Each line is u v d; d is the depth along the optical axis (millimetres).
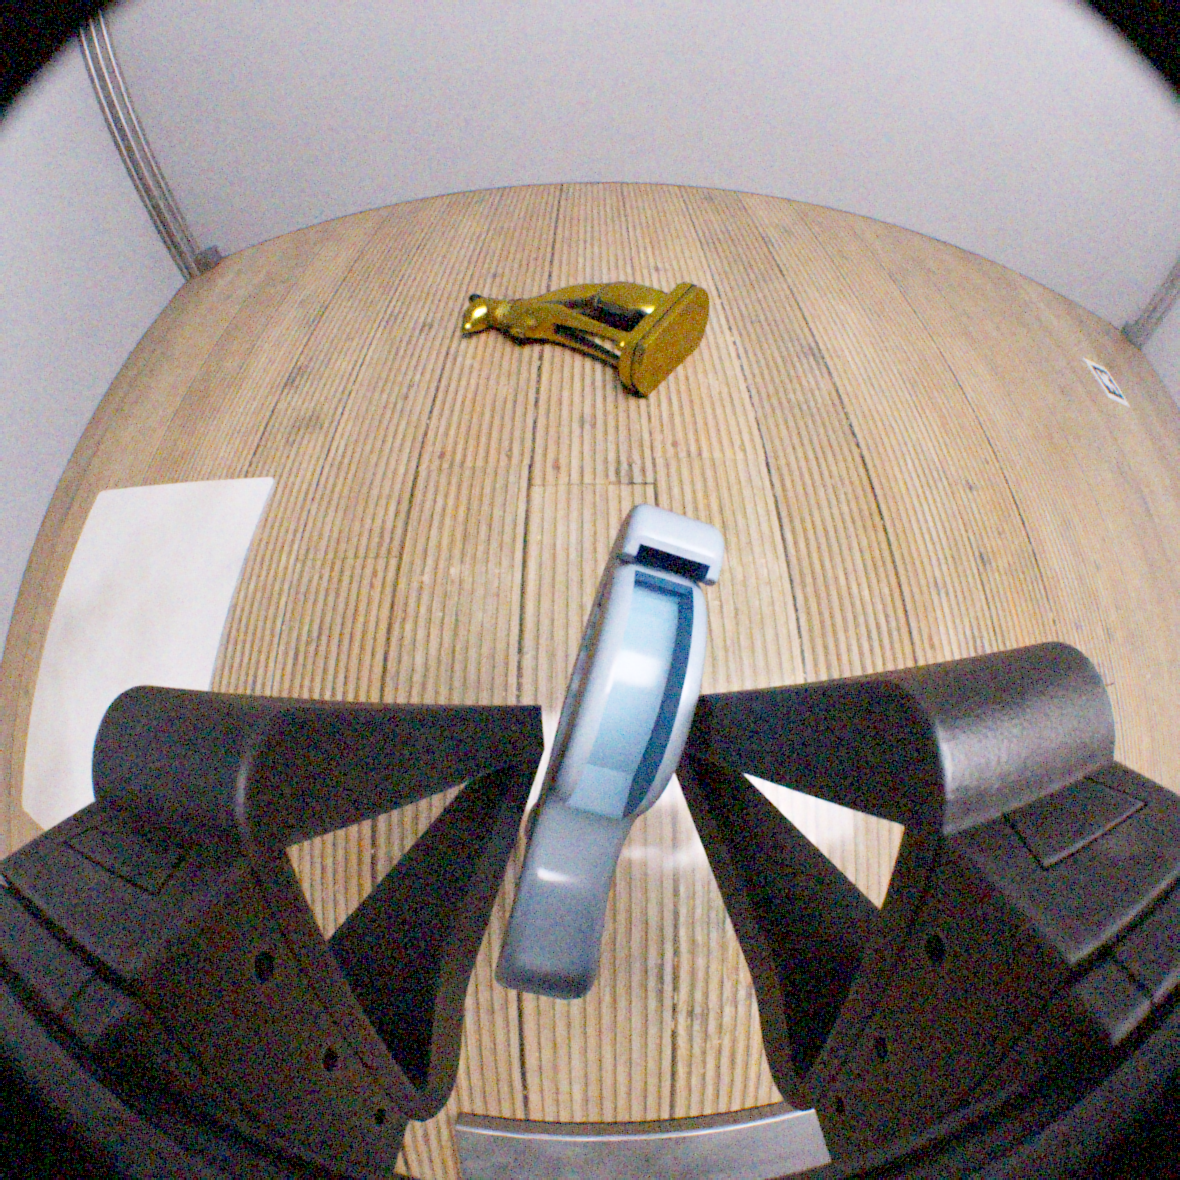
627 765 78
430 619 225
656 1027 151
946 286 367
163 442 283
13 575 224
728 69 280
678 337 266
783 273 345
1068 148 208
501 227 376
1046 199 296
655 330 244
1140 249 267
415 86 286
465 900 52
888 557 237
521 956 64
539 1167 105
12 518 219
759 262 351
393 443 267
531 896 73
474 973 161
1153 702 192
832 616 224
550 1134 117
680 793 194
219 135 260
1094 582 231
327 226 415
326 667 215
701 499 250
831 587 230
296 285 358
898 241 402
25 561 240
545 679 214
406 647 219
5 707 188
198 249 391
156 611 222
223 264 412
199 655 212
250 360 313
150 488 261
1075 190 257
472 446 265
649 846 185
